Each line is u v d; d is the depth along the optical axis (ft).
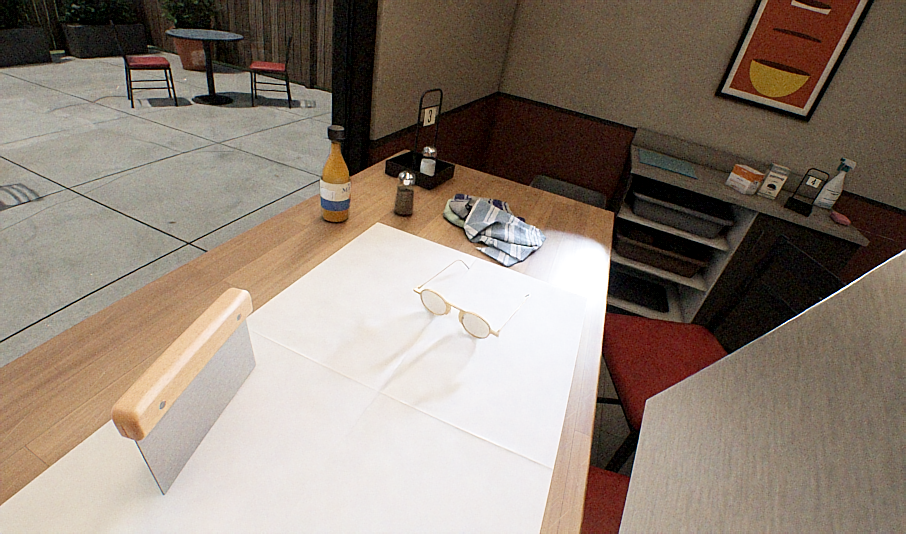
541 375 1.639
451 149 6.538
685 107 7.042
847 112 6.196
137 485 1.003
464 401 1.463
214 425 1.198
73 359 1.273
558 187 8.413
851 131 6.293
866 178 6.514
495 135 8.494
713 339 3.651
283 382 1.384
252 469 1.113
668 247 8.022
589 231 2.897
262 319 1.613
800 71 6.154
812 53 5.984
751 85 6.496
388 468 1.199
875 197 6.588
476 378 1.565
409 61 4.245
